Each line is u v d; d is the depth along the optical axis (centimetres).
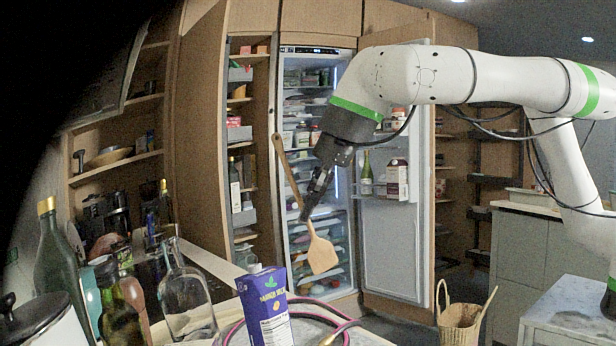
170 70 131.9
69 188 122.0
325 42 182.4
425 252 230.6
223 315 66.8
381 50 46.4
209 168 131.9
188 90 125.8
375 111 57.3
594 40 244.0
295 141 224.0
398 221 231.7
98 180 156.2
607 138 348.0
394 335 267.0
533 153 277.7
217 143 122.2
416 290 244.1
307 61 192.7
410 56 42.5
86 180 138.7
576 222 96.3
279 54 166.8
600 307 98.3
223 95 118.7
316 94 234.9
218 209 136.9
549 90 53.7
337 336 57.6
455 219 358.0
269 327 37.3
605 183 373.0
